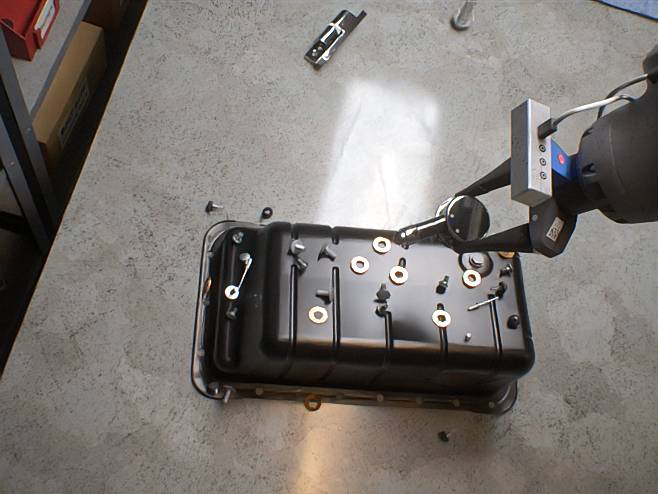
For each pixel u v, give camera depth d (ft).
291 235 3.034
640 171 2.066
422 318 2.932
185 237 3.304
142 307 3.160
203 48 3.664
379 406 3.193
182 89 3.563
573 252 3.632
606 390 3.407
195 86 3.582
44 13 4.387
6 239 5.357
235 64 3.665
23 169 4.664
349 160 3.590
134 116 3.468
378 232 3.122
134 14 6.211
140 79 3.542
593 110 3.961
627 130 2.096
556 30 4.111
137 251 3.243
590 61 4.076
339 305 2.910
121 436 2.964
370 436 3.141
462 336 2.915
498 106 3.859
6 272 5.275
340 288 2.950
